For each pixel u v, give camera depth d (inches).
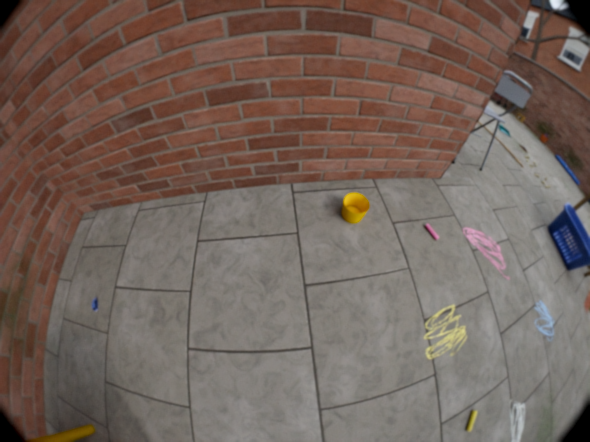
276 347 21.75
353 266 28.01
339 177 37.15
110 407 12.91
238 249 29.89
